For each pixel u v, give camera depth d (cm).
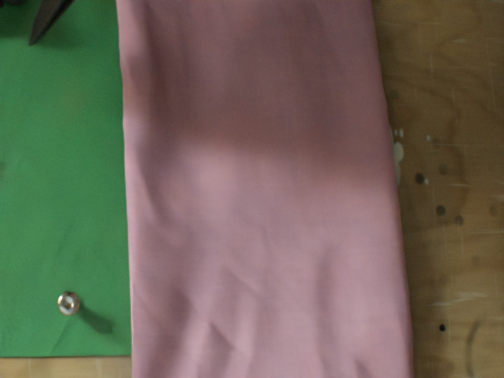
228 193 38.9
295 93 39.1
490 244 40.1
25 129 40.4
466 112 41.5
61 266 39.1
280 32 39.2
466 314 39.3
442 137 41.1
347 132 39.7
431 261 39.8
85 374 38.3
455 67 41.9
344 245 38.6
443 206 40.4
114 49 41.4
